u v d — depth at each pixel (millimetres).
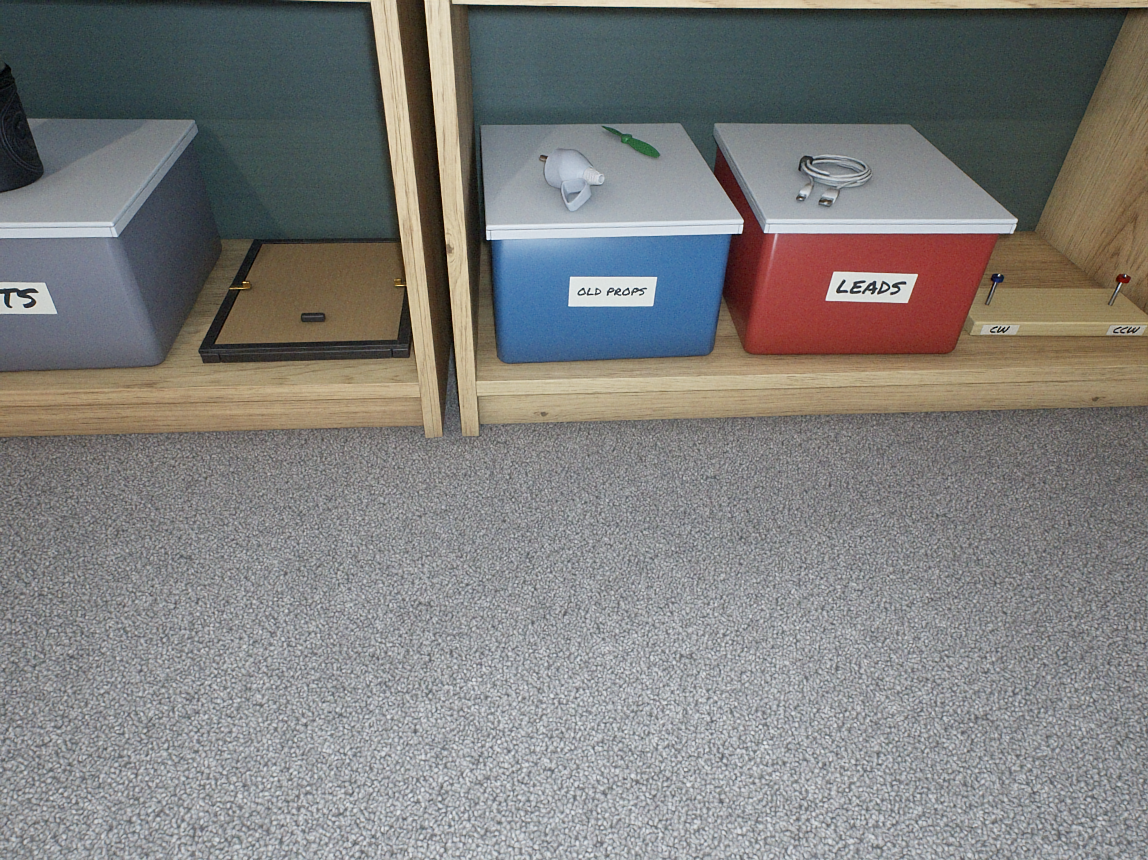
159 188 811
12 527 718
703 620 657
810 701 601
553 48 914
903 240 766
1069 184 1042
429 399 802
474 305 816
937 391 875
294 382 784
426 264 724
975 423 879
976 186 817
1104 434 869
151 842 510
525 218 728
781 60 942
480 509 751
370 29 887
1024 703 606
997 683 619
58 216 699
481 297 927
